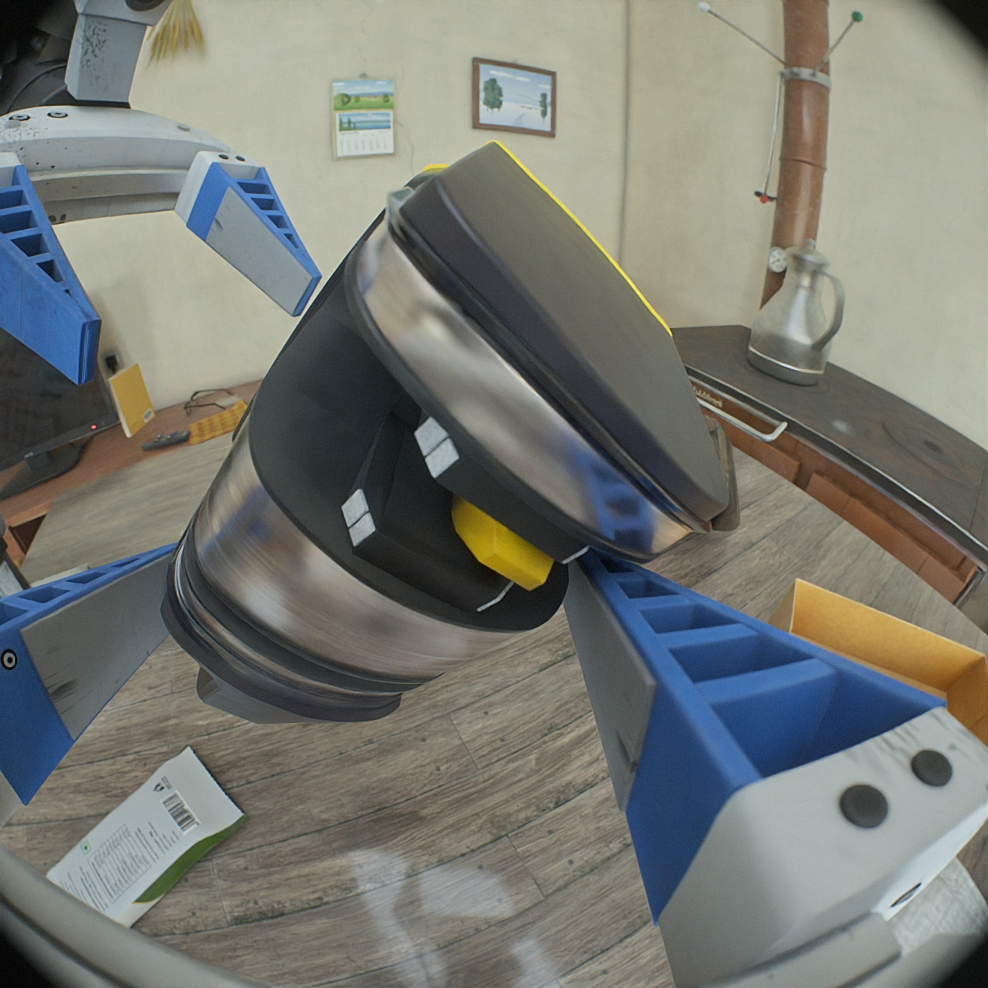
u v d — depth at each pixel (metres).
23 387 0.727
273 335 1.289
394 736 0.263
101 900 0.108
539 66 1.108
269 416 0.056
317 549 0.058
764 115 0.888
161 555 0.084
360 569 0.059
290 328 1.306
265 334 1.273
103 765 0.201
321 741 0.255
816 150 0.633
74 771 0.188
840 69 0.584
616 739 0.052
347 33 0.802
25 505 0.748
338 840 0.200
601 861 0.193
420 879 0.185
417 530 0.062
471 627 0.070
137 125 0.081
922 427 0.625
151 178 0.097
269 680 0.084
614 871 0.187
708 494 0.056
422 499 0.067
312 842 0.196
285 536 0.058
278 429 0.057
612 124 1.361
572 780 0.238
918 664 0.246
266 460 0.054
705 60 0.931
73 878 0.111
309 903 0.163
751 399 0.682
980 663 0.199
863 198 0.762
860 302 0.914
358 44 0.842
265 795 0.217
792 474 0.655
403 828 0.211
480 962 0.144
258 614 0.069
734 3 0.692
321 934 0.148
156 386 1.153
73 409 0.855
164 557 0.084
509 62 1.050
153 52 0.543
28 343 0.056
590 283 0.060
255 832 0.194
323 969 0.130
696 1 0.789
